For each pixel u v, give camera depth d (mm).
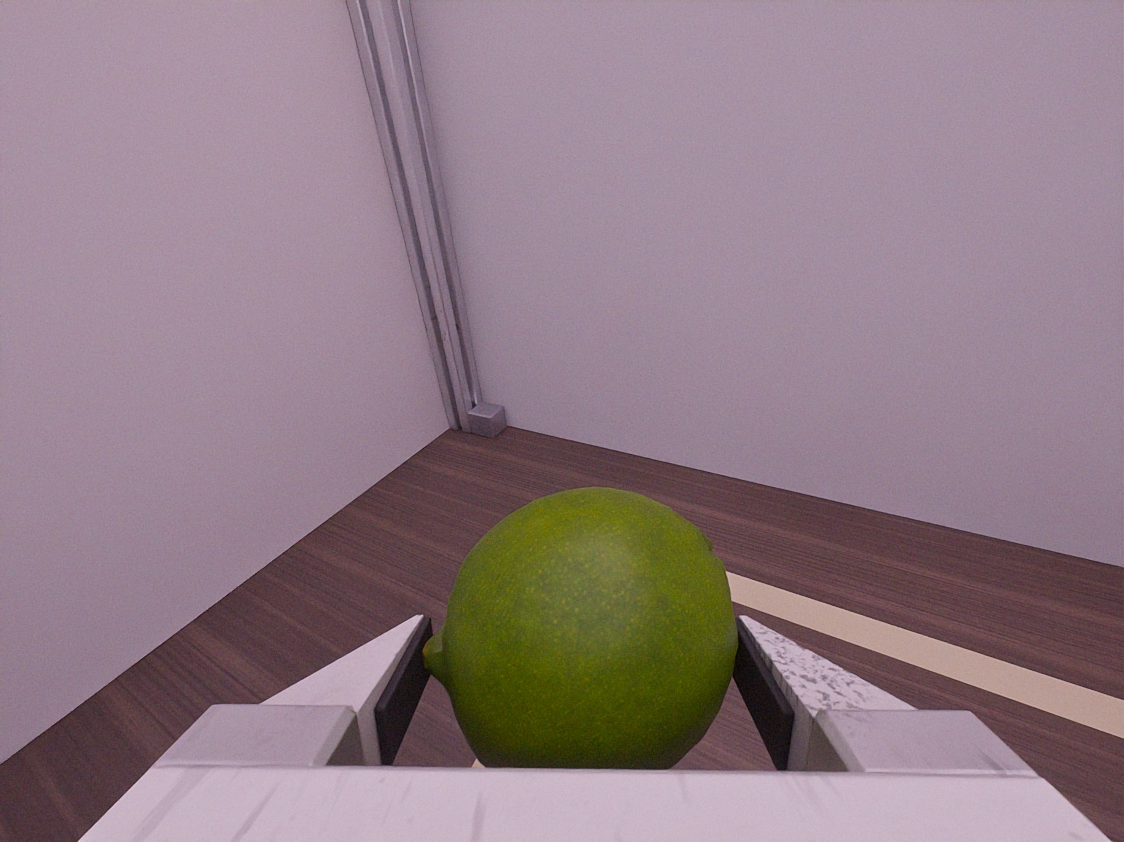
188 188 287
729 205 337
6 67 214
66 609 274
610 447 528
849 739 59
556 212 405
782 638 86
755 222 335
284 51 322
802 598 332
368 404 460
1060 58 231
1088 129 239
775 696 74
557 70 344
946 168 272
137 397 285
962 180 272
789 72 283
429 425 557
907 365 338
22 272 231
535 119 371
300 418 393
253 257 331
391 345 473
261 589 368
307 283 374
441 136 419
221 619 344
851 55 266
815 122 289
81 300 253
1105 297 269
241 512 362
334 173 376
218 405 330
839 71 272
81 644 284
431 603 347
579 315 451
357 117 385
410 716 84
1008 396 318
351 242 404
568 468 499
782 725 72
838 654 293
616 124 344
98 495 277
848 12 257
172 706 286
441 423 579
